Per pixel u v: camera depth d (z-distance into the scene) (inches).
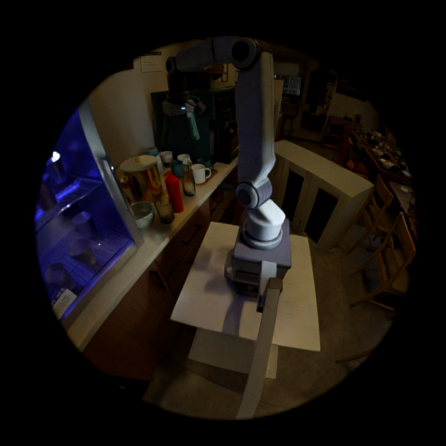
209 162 38.48
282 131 171.89
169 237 26.57
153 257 24.08
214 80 64.78
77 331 15.44
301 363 40.85
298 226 70.79
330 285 57.67
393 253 39.23
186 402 34.20
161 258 27.77
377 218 52.73
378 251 48.45
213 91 31.33
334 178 52.59
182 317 21.33
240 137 14.28
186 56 13.06
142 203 27.78
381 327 45.29
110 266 19.51
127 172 27.03
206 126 36.50
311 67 130.63
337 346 43.24
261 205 17.22
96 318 16.86
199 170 35.11
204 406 33.74
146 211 28.74
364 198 52.10
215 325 20.73
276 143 74.78
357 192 46.95
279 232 19.48
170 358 41.70
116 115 33.87
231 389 36.91
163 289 31.05
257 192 15.91
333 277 59.98
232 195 56.28
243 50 9.50
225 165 44.95
